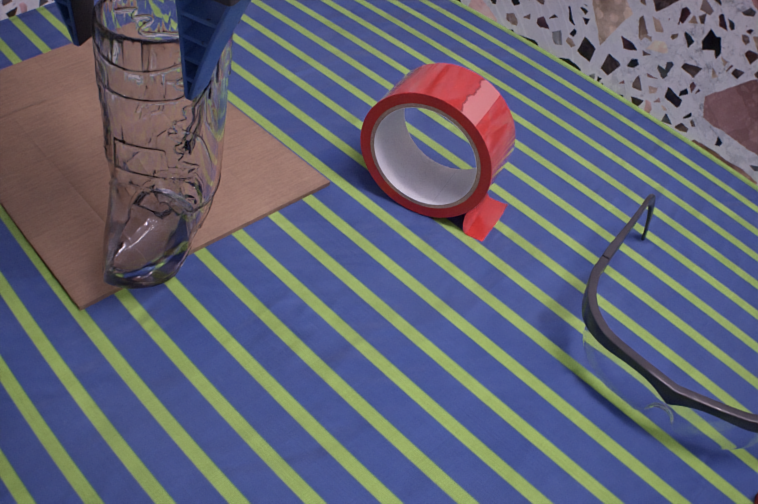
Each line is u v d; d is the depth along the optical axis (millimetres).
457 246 577
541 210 619
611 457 459
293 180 600
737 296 578
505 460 450
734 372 520
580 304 550
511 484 439
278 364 480
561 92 754
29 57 690
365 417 461
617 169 674
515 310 538
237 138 628
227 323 498
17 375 444
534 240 592
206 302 508
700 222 638
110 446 421
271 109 669
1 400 429
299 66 724
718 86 682
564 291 557
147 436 430
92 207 551
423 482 434
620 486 444
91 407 438
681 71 705
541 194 634
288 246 554
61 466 406
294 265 542
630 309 553
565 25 781
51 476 401
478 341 514
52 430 422
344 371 483
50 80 659
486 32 822
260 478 422
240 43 743
